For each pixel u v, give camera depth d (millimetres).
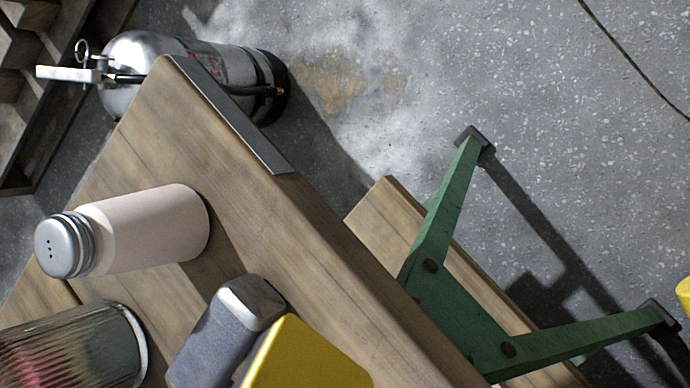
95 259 346
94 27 1618
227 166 411
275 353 90
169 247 390
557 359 658
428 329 380
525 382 843
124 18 1560
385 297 376
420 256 581
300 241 388
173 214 393
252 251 408
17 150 1656
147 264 386
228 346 374
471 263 879
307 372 93
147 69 1014
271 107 1307
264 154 415
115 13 1573
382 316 364
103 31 1602
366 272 384
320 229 389
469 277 868
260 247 404
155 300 460
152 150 445
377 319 366
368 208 937
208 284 431
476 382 369
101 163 474
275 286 401
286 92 1331
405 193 922
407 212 905
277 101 1311
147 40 1029
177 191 411
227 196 414
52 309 524
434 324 389
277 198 393
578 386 808
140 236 368
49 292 524
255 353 94
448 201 766
